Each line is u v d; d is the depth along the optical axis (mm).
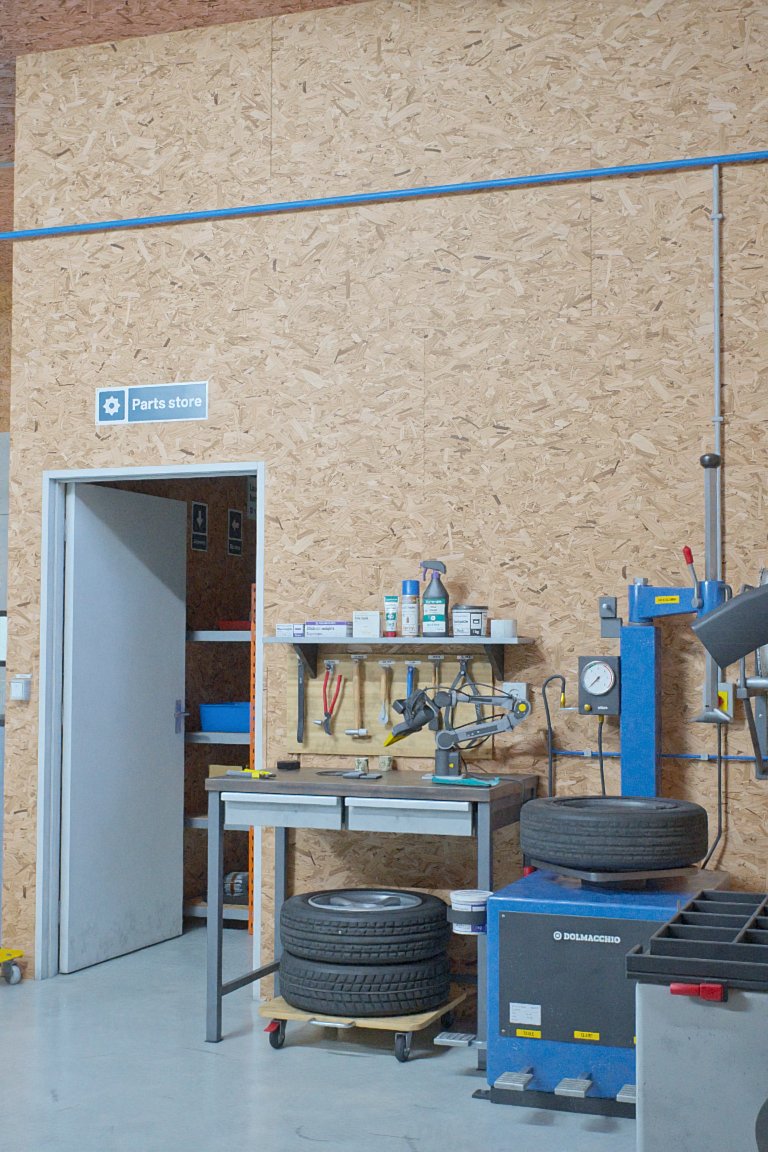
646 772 5068
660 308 5294
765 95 5203
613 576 5306
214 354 5895
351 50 5754
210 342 5904
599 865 4427
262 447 5804
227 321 5882
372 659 5588
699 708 5180
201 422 5900
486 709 5427
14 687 6081
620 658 5120
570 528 5368
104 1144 4041
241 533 7944
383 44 5709
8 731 6138
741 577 5153
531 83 5498
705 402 5224
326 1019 4922
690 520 5222
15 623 6152
